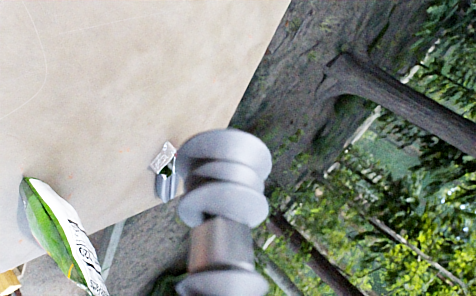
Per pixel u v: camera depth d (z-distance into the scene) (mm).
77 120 300
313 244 2918
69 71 257
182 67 369
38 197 288
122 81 310
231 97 526
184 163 59
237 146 56
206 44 374
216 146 55
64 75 256
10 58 215
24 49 218
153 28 295
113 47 274
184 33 332
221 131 55
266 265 4269
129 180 453
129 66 304
